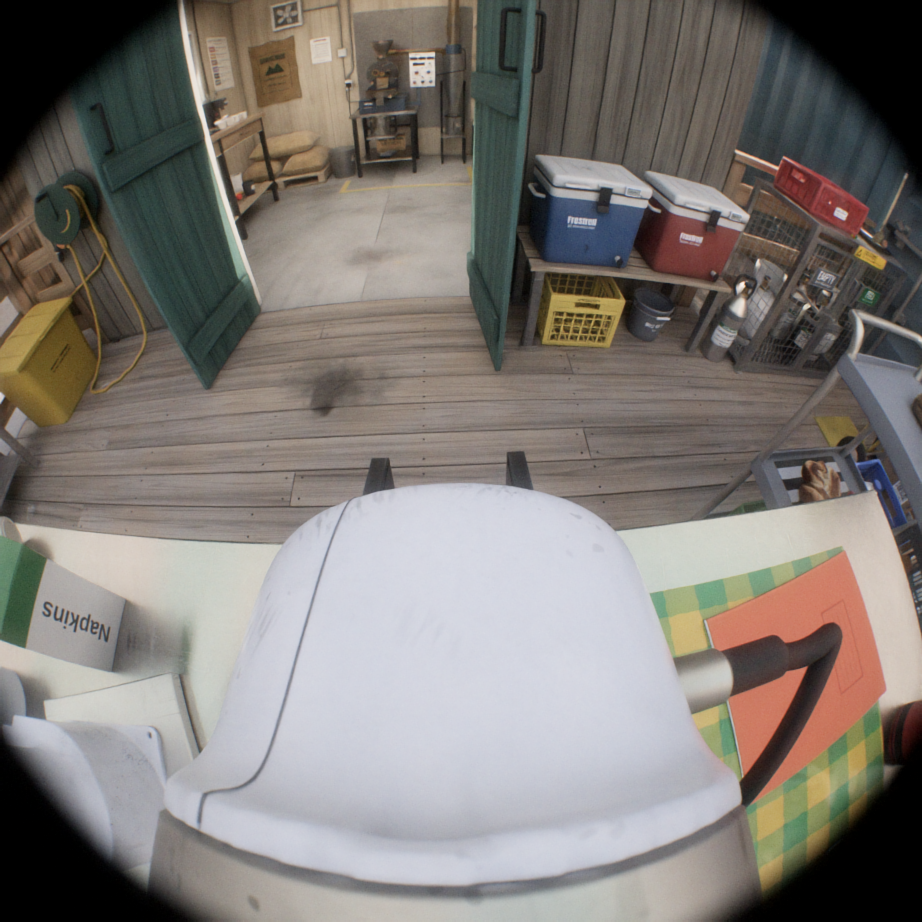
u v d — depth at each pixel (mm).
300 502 1273
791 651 51
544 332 1651
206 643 254
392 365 1636
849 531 307
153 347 1781
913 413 443
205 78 1906
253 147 3165
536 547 52
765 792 174
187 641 253
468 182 3015
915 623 229
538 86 1056
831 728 192
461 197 2773
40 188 877
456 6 1982
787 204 1085
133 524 1187
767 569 291
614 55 905
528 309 1553
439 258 2157
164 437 1419
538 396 1549
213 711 224
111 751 147
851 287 1160
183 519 1215
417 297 1921
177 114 848
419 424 1462
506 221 1091
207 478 1314
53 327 1274
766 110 1720
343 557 52
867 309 1494
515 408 1511
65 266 1306
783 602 268
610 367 1658
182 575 285
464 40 2476
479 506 58
